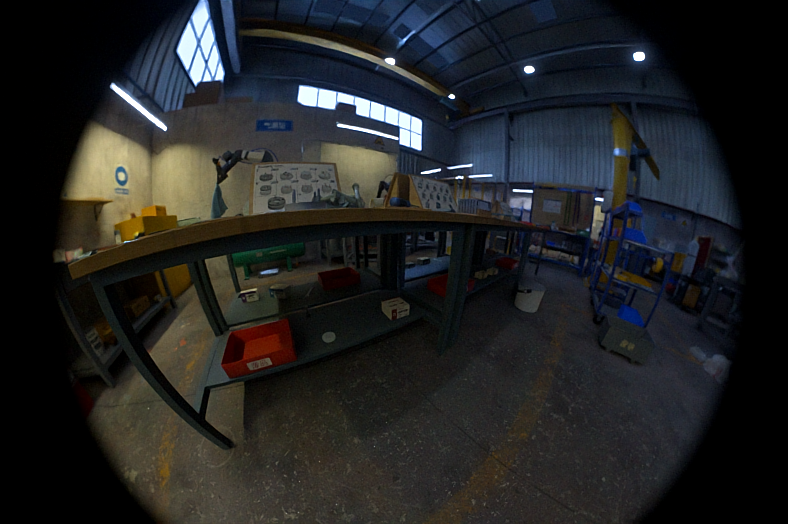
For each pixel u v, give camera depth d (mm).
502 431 490
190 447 215
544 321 1215
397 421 581
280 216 294
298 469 338
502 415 560
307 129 2106
